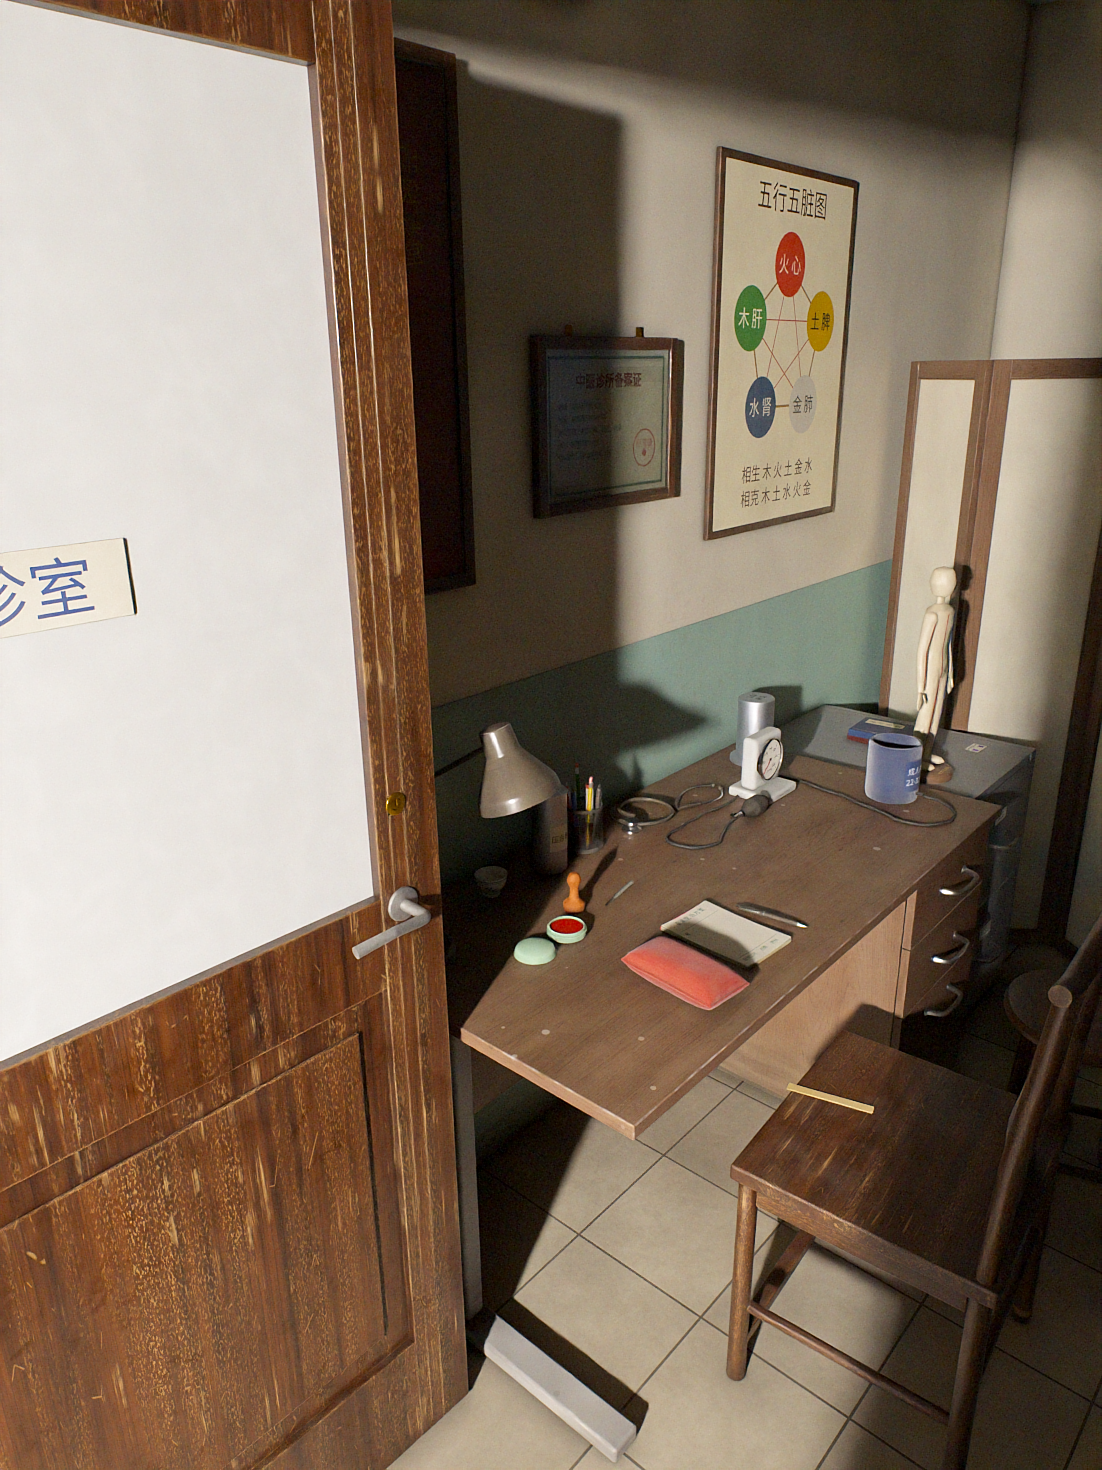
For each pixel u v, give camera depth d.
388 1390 1.632
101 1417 1.251
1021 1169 1.376
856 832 2.240
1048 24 3.221
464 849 2.065
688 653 2.530
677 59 2.053
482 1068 1.992
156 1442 1.322
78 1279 1.187
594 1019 1.612
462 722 1.984
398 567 1.291
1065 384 2.640
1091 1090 2.522
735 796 2.408
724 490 2.474
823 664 3.098
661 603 2.403
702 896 1.980
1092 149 3.227
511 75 1.748
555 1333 1.912
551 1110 2.487
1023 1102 1.350
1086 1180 2.246
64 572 1.012
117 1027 1.146
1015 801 2.717
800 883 2.023
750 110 2.265
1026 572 2.802
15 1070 1.071
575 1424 1.719
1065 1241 2.092
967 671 2.895
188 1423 1.354
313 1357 1.499
